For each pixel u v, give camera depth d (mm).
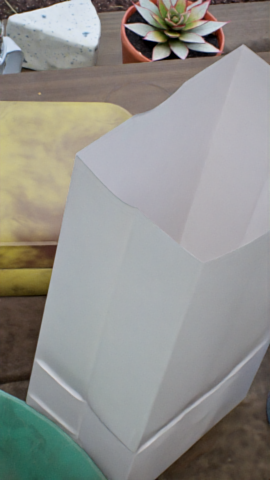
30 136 865
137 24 1364
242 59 669
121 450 720
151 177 689
